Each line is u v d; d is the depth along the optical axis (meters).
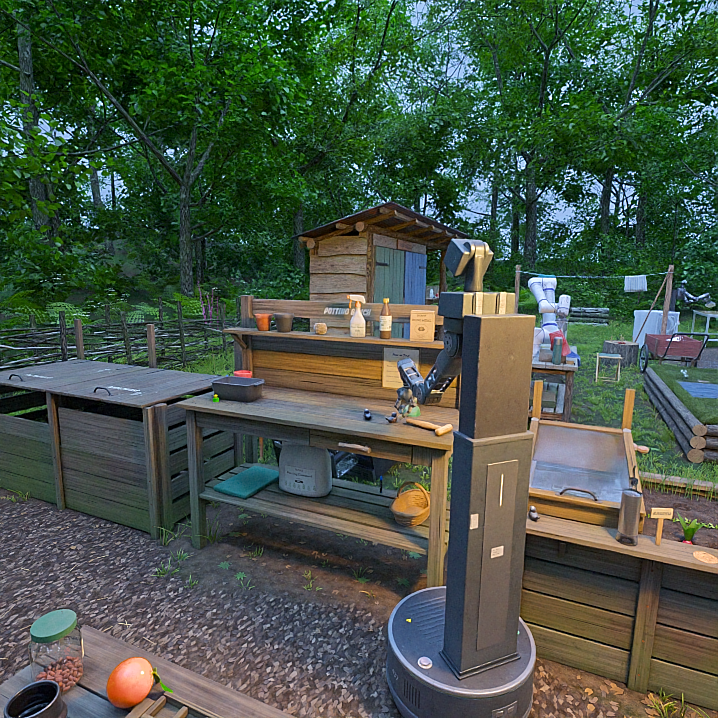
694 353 7.362
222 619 2.149
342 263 5.029
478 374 1.403
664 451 4.365
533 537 1.896
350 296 2.531
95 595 2.298
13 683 0.934
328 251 5.068
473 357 1.415
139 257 27.221
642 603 1.746
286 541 2.790
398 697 1.658
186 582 2.403
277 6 12.455
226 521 3.007
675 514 2.044
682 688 1.753
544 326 5.087
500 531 1.513
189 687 0.930
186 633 2.062
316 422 2.243
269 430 2.384
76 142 19.931
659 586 1.714
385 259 5.275
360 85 14.798
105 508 2.977
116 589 2.344
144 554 2.638
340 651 1.973
